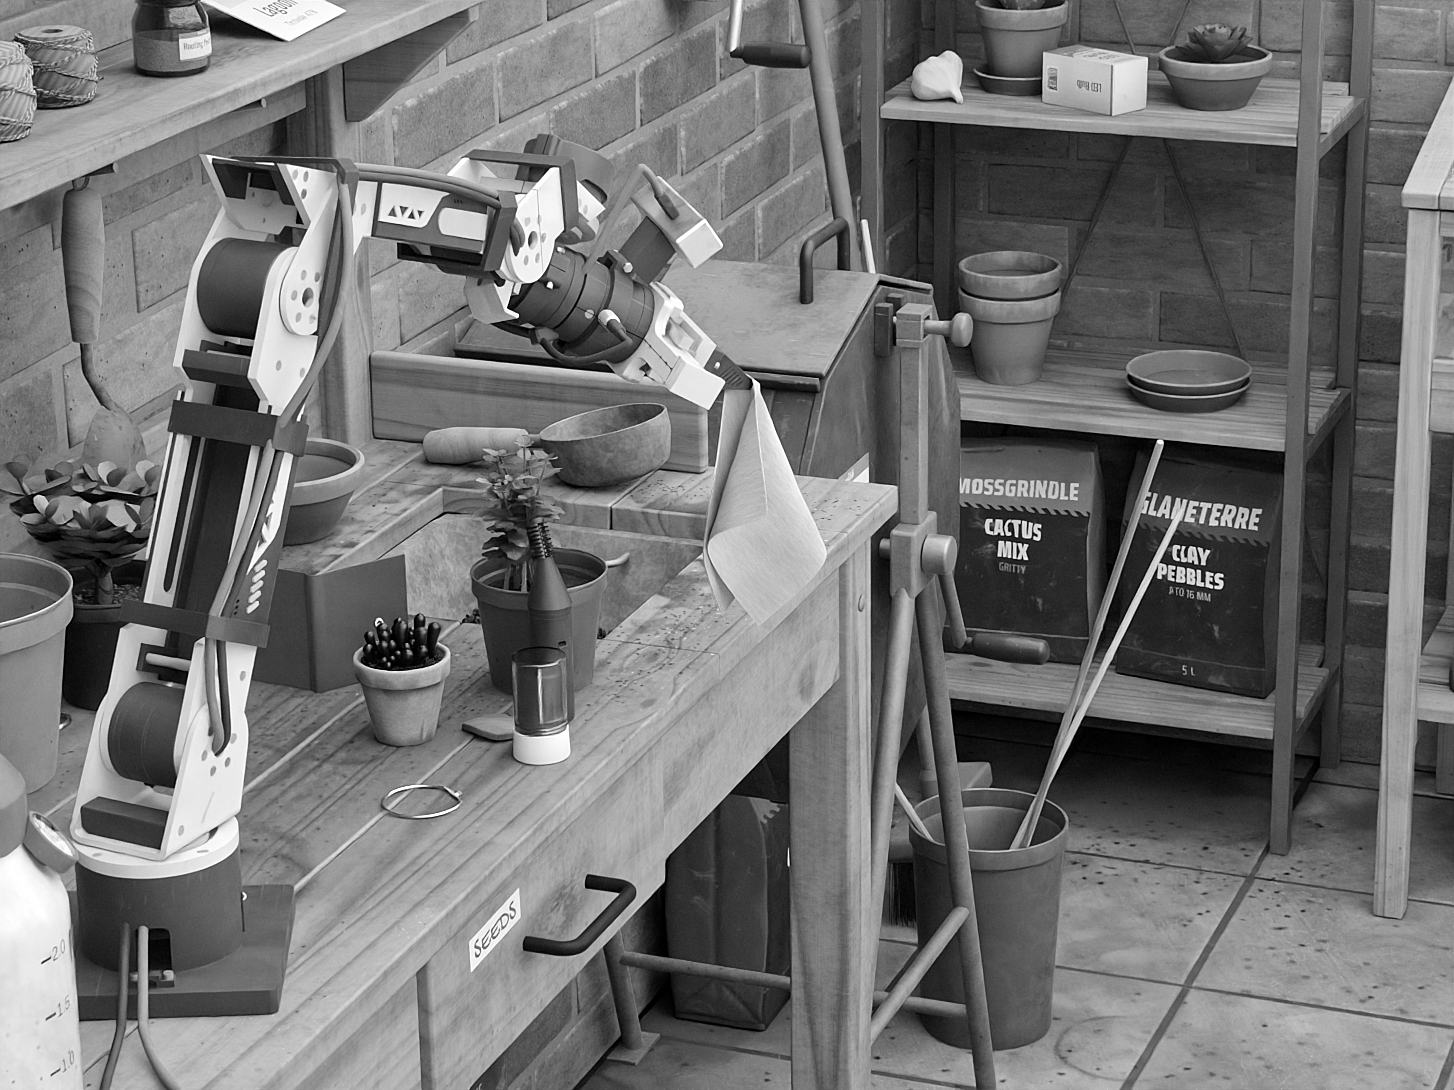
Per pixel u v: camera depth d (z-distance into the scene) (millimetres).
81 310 2583
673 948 3935
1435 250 3913
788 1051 3892
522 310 2339
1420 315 3942
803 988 3024
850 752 2939
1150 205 4483
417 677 2385
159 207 2804
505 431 2949
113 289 2750
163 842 2035
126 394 2781
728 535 2486
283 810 2316
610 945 3793
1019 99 4263
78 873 2065
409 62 2903
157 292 2808
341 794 2339
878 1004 3711
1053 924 3872
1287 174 4408
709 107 3870
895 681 3283
